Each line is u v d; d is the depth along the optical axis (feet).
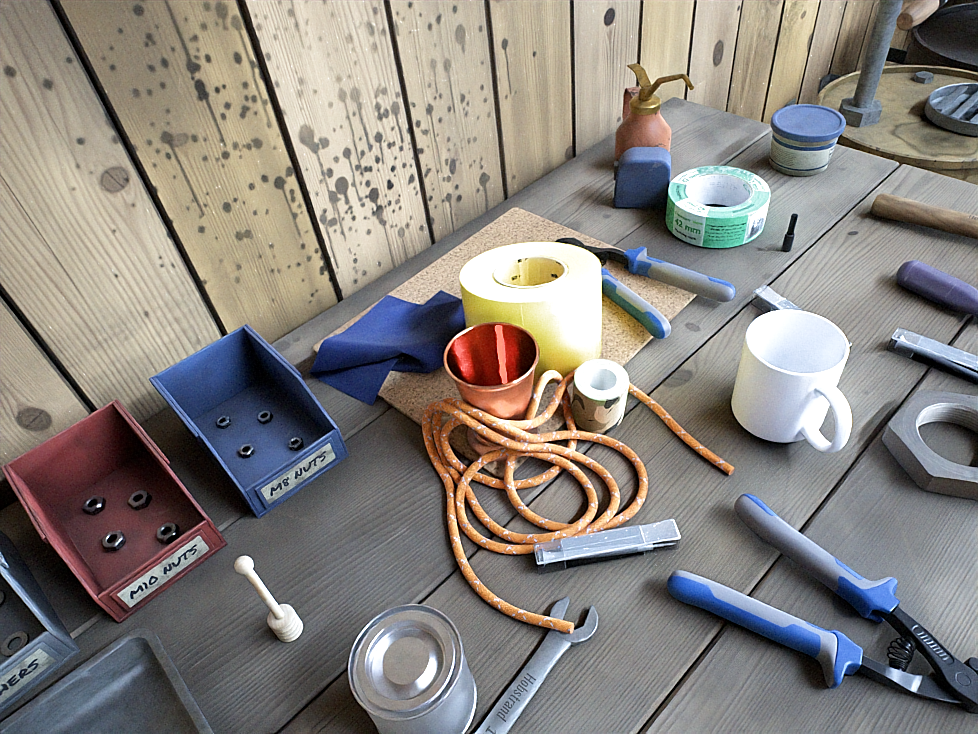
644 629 1.707
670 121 3.522
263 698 1.674
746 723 1.539
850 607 1.699
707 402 2.199
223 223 2.261
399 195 2.723
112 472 2.199
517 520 1.958
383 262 2.836
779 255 2.684
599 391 2.049
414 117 2.602
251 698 1.677
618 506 1.922
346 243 2.655
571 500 1.988
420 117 2.622
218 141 2.122
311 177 2.409
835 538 1.831
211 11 1.935
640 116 3.021
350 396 2.361
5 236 1.838
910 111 3.912
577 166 3.293
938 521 1.838
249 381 2.410
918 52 4.504
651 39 3.389
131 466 2.213
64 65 1.752
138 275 2.141
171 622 1.835
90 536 2.037
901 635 1.624
